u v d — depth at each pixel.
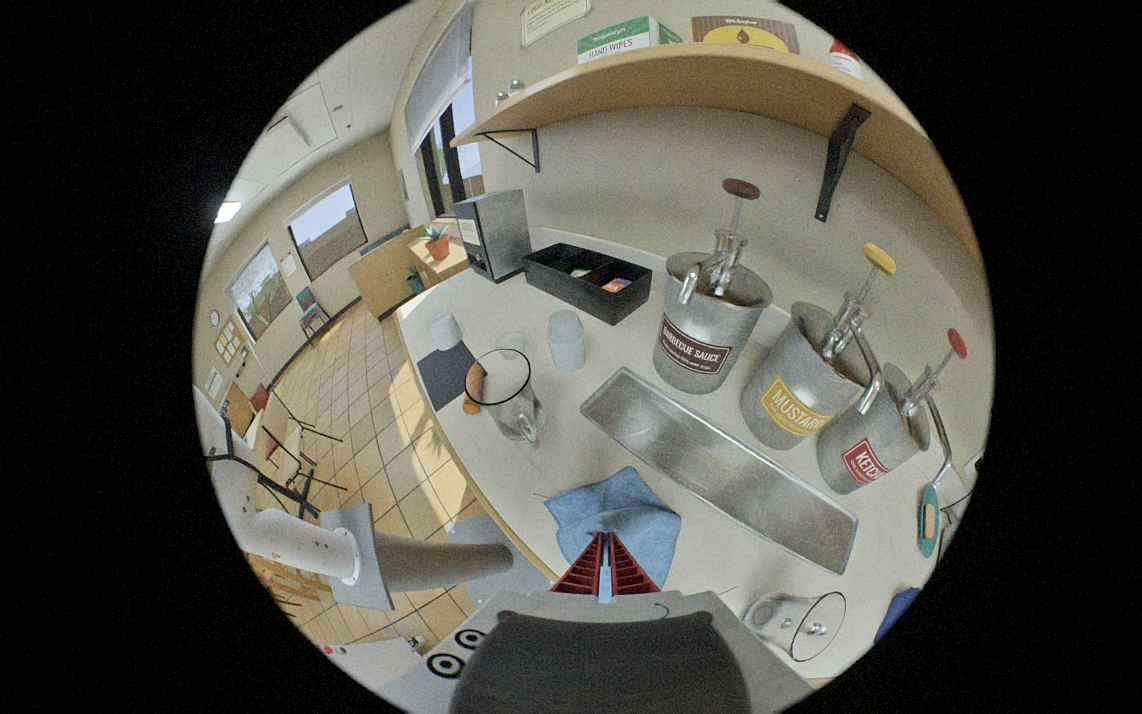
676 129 0.291
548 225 0.734
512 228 0.580
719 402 0.351
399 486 0.945
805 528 0.175
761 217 0.308
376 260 1.793
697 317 0.265
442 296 0.636
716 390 0.369
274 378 1.380
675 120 0.276
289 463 0.439
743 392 0.351
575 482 0.276
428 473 1.039
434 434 1.224
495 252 0.584
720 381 0.342
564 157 0.502
